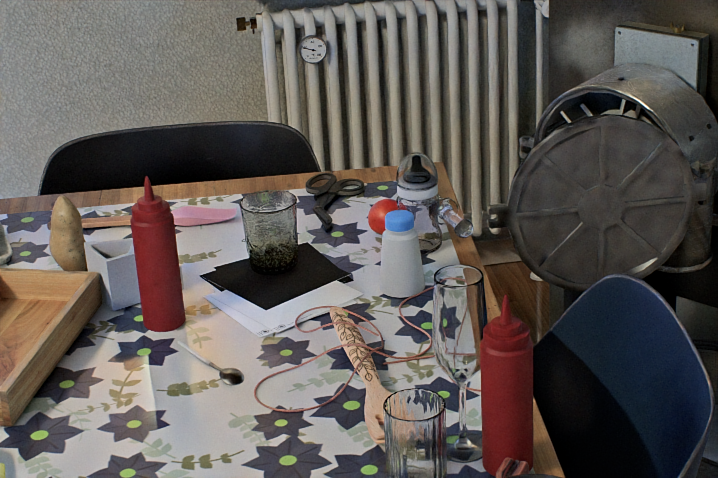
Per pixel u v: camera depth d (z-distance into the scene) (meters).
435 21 3.313
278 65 3.465
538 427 1.687
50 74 3.393
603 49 2.615
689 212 2.358
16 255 2.169
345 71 3.424
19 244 2.203
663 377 1.842
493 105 3.418
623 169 2.318
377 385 1.747
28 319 1.962
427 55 3.433
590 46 2.630
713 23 2.461
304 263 2.086
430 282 2.019
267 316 1.949
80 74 3.404
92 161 2.508
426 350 1.847
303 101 3.512
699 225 2.447
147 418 1.744
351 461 1.639
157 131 2.519
